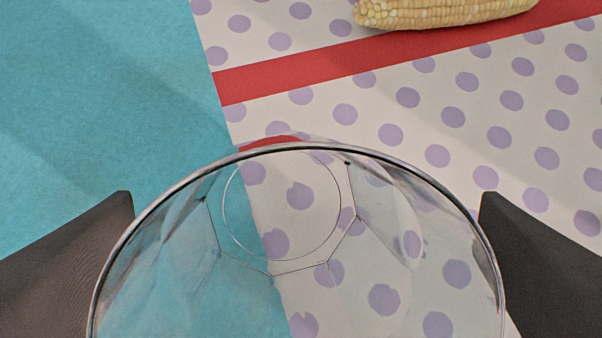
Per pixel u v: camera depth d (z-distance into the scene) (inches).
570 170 14.40
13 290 2.66
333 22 16.29
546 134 14.92
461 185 13.89
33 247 3.15
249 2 16.40
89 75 14.41
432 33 16.40
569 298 2.80
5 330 2.50
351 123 14.55
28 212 12.41
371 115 14.73
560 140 14.86
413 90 15.28
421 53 15.97
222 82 14.84
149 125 13.81
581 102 15.58
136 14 15.59
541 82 15.82
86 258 3.38
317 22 16.24
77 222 3.54
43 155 13.15
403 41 16.15
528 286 3.32
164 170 13.22
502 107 15.25
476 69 15.86
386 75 15.46
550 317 3.01
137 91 14.29
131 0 15.84
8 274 2.81
